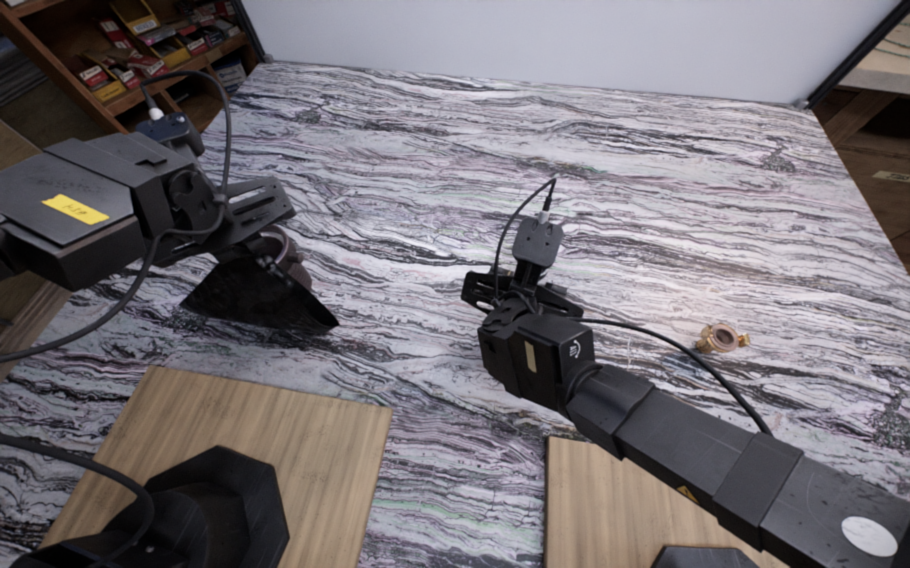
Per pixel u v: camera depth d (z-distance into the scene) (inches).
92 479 17.04
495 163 29.09
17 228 6.75
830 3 26.12
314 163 29.33
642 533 15.72
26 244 6.75
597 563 15.20
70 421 19.08
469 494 17.15
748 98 32.96
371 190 27.67
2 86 52.52
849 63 28.58
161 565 11.89
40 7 36.26
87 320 22.16
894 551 4.51
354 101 33.72
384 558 15.92
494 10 30.16
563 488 16.64
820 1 26.12
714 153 29.42
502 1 29.48
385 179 28.28
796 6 26.59
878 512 4.86
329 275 23.68
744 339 18.71
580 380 8.80
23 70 53.72
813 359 20.38
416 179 28.24
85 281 7.63
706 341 19.22
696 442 6.69
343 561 15.33
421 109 32.96
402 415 19.05
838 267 23.56
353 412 18.50
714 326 19.46
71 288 7.46
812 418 18.74
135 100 46.49
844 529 4.87
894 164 40.93
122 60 48.20
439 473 17.62
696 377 19.92
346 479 16.93
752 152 29.43
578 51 31.87
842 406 19.04
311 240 25.21
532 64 33.55
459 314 22.09
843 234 24.96
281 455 17.49
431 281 23.35
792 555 5.10
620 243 24.77
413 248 24.75
